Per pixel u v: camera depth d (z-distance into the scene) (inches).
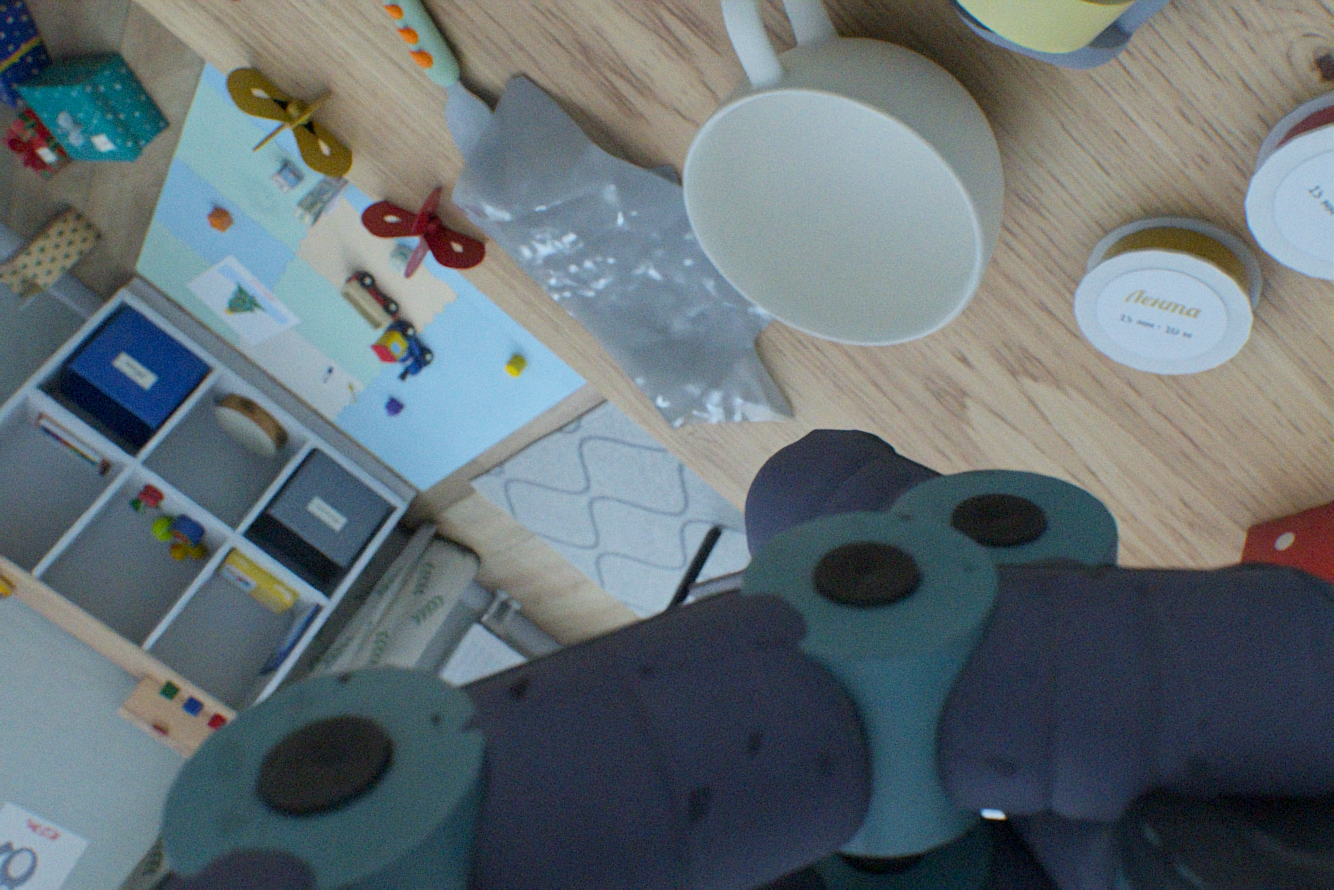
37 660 110.59
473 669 128.58
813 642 2.22
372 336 99.79
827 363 21.64
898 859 2.65
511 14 18.57
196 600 117.79
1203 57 13.95
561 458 100.87
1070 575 2.33
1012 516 3.10
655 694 2.13
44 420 107.82
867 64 14.16
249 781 2.04
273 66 22.46
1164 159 15.23
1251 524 19.73
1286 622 2.13
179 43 80.73
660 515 100.97
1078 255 17.07
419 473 117.59
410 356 95.89
